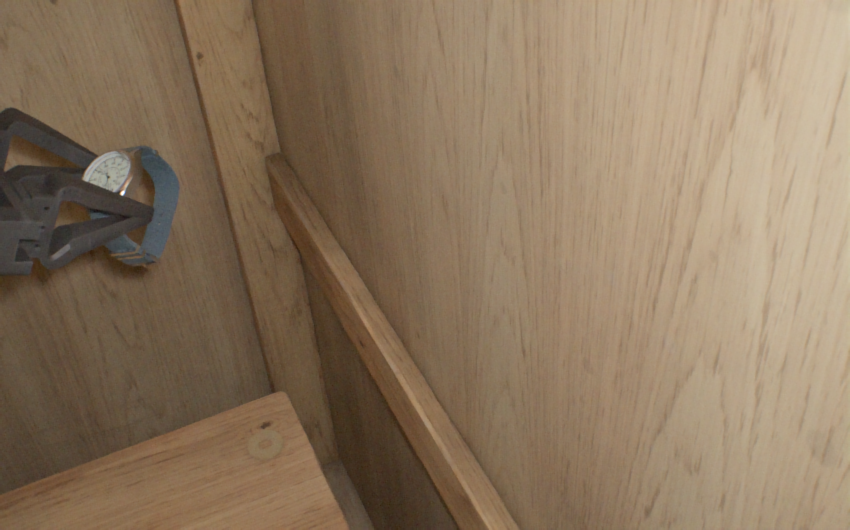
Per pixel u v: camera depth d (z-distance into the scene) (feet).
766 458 1.098
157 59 3.055
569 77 1.239
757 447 1.109
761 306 1.013
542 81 1.313
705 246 1.074
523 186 1.488
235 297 3.774
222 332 3.854
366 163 2.314
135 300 3.578
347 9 2.050
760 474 1.121
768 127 0.910
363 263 2.694
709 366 1.149
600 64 1.157
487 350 1.916
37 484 2.725
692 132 1.027
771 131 0.908
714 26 0.935
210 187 3.423
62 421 3.776
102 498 2.672
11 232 1.569
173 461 2.755
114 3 2.892
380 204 2.317
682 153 1.057
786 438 1.048
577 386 1.547
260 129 3.229
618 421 1.443
